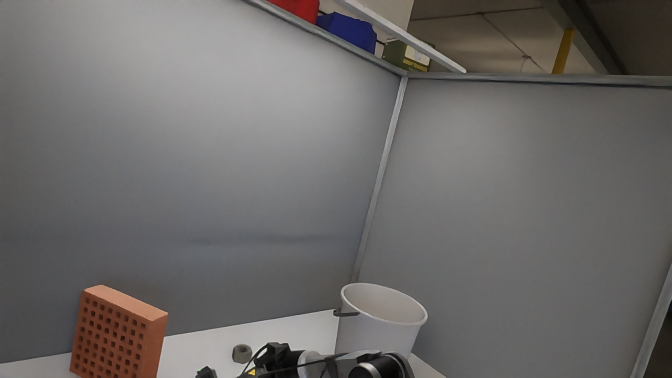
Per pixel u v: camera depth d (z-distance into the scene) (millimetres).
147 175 1000
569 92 1093
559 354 1053
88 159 905
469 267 1270
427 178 1424
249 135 1162
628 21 5645
